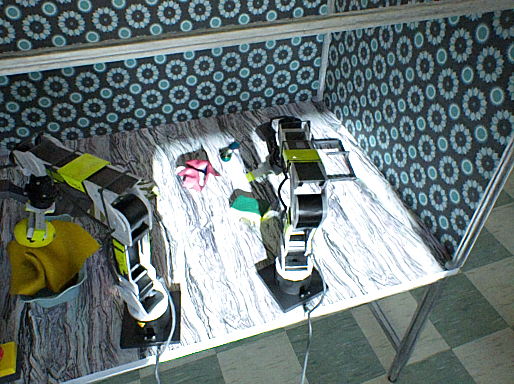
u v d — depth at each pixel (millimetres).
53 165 864
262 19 1599
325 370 1769
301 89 1850
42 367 1024
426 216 1353
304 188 1486
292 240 1103
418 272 1234
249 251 1283
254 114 1815
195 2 1487
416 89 1273
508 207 2463
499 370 1775
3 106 1510
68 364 1030
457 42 1084
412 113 1314
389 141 1464
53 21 1388
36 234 976
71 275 1161
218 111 1792
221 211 1402
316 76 1832
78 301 1155
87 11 1400
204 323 1111
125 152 1621
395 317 1947
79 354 1048
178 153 1619
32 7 1345
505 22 941
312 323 1922
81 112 1612
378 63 1431
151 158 1596
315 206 860
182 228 1347
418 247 1300
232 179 1516
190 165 1515
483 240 2282
